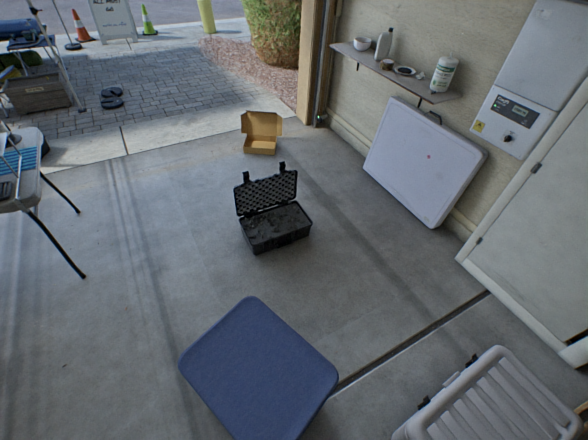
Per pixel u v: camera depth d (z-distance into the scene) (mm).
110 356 1691
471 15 1830
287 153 3116
